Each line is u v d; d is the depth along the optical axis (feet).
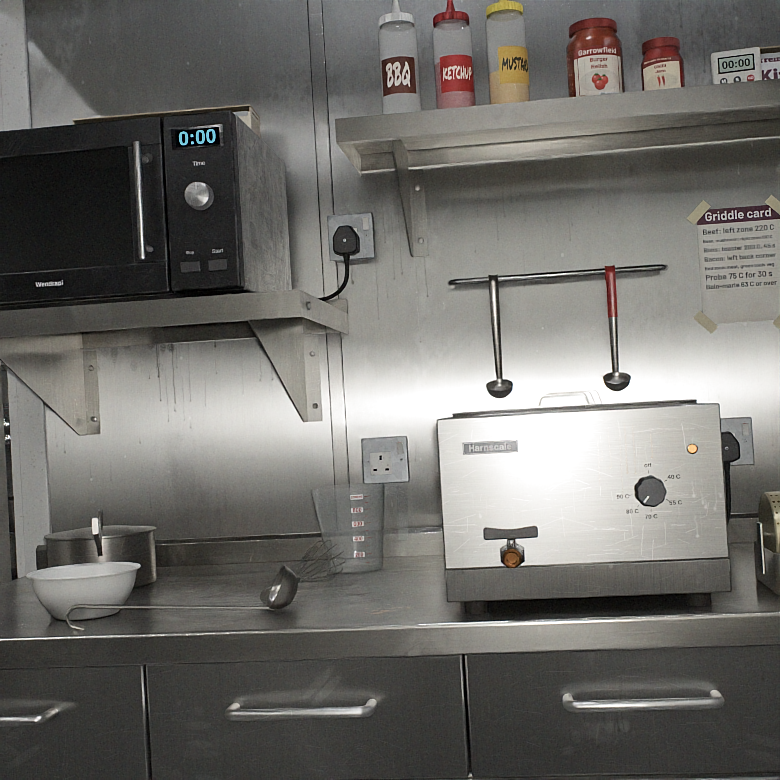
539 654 4.737
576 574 4.736
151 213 5.848
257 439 7.222
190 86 7.313
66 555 6.189
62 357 7.043
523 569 4.764
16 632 5.075
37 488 7.356
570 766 4.714
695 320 6.896
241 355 7.243
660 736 4.671
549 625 4.649
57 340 6.984
